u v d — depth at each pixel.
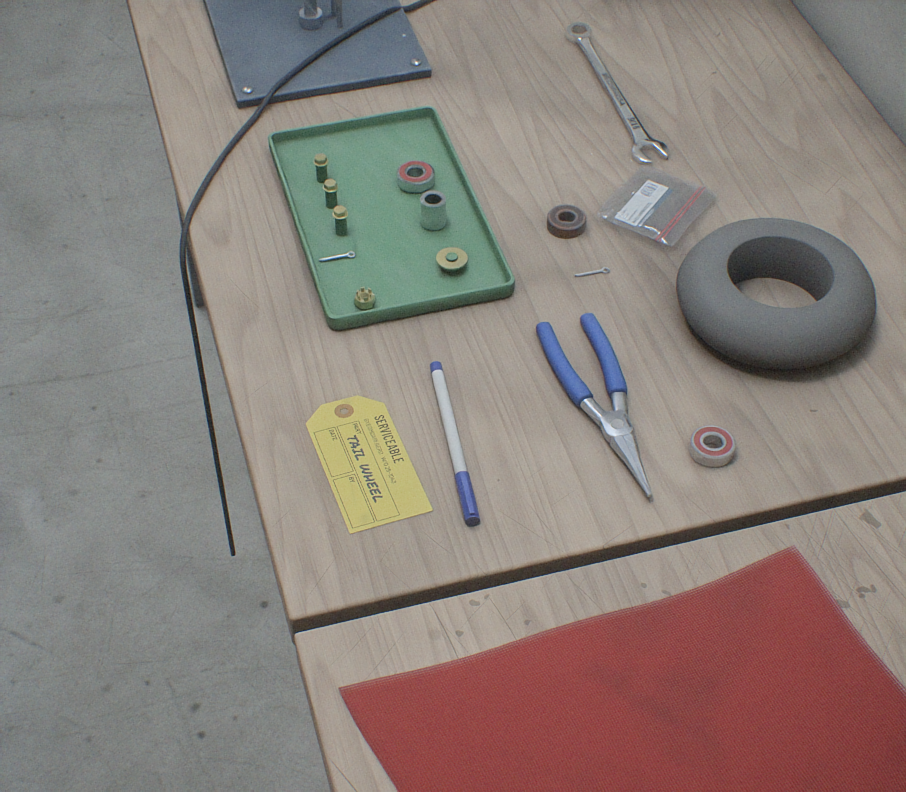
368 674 0.955
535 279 1.201
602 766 0.911
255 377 1.128
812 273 1.176
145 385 2.314
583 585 1.001
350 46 1.398
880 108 1.345
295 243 1.229
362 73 1.370
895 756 0.915
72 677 1.965
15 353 2.360
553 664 0.958
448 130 1.330
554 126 1.334
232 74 1.368
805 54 1.407
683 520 1.038
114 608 2.038
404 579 1.004
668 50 1.411
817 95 1.365
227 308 1.178
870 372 1.133
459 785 0.902
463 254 1.201
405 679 0.951
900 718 0.933
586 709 0.937
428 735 0.924
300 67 1.368
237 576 2.073
